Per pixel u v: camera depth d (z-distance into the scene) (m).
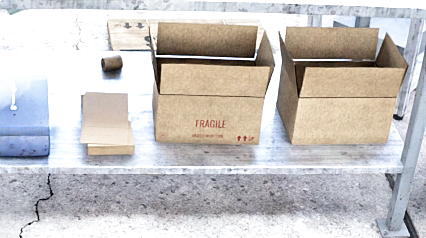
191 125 2.875
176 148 2.878
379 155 2.939
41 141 2.758
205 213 3.037
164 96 2.814
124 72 3.217
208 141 2.909
